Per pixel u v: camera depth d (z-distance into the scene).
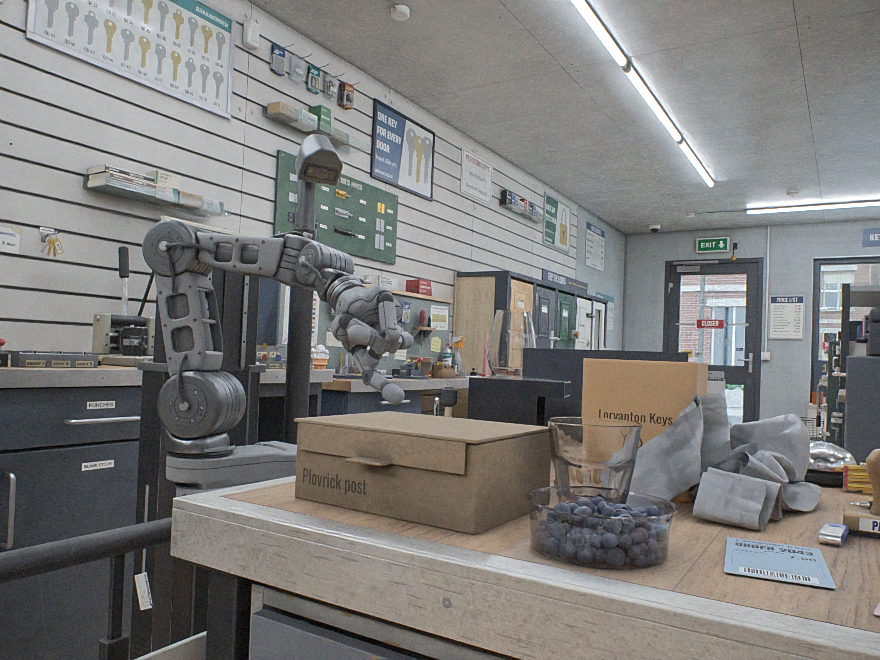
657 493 0.671
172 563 1.248
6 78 2.009
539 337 4.570
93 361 1.722
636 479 0.682
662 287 7.366
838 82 3.360
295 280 1.085
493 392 0.817
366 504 0.612
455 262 4.342
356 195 3.433
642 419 0.739
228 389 1.117
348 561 0.525
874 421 2.095
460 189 4.373
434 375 3.198
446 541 0.528
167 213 2.504
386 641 0.545
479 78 3.512
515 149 4.685
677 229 7.209
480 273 4.234
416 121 3.922
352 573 0.523
